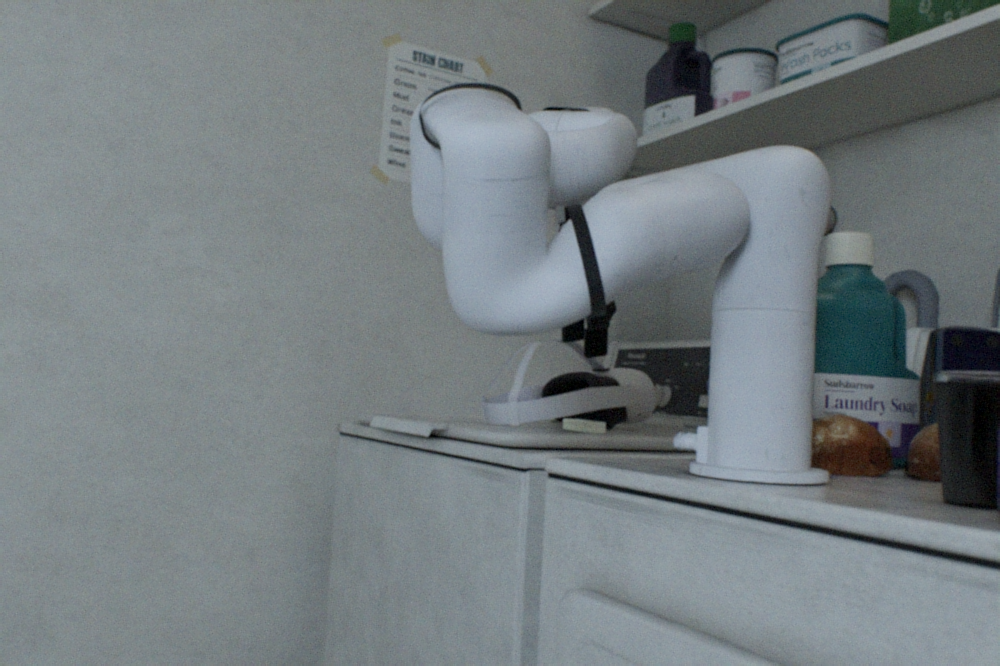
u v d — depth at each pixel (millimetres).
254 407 1633
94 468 1506
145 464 1544
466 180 675
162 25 1578
